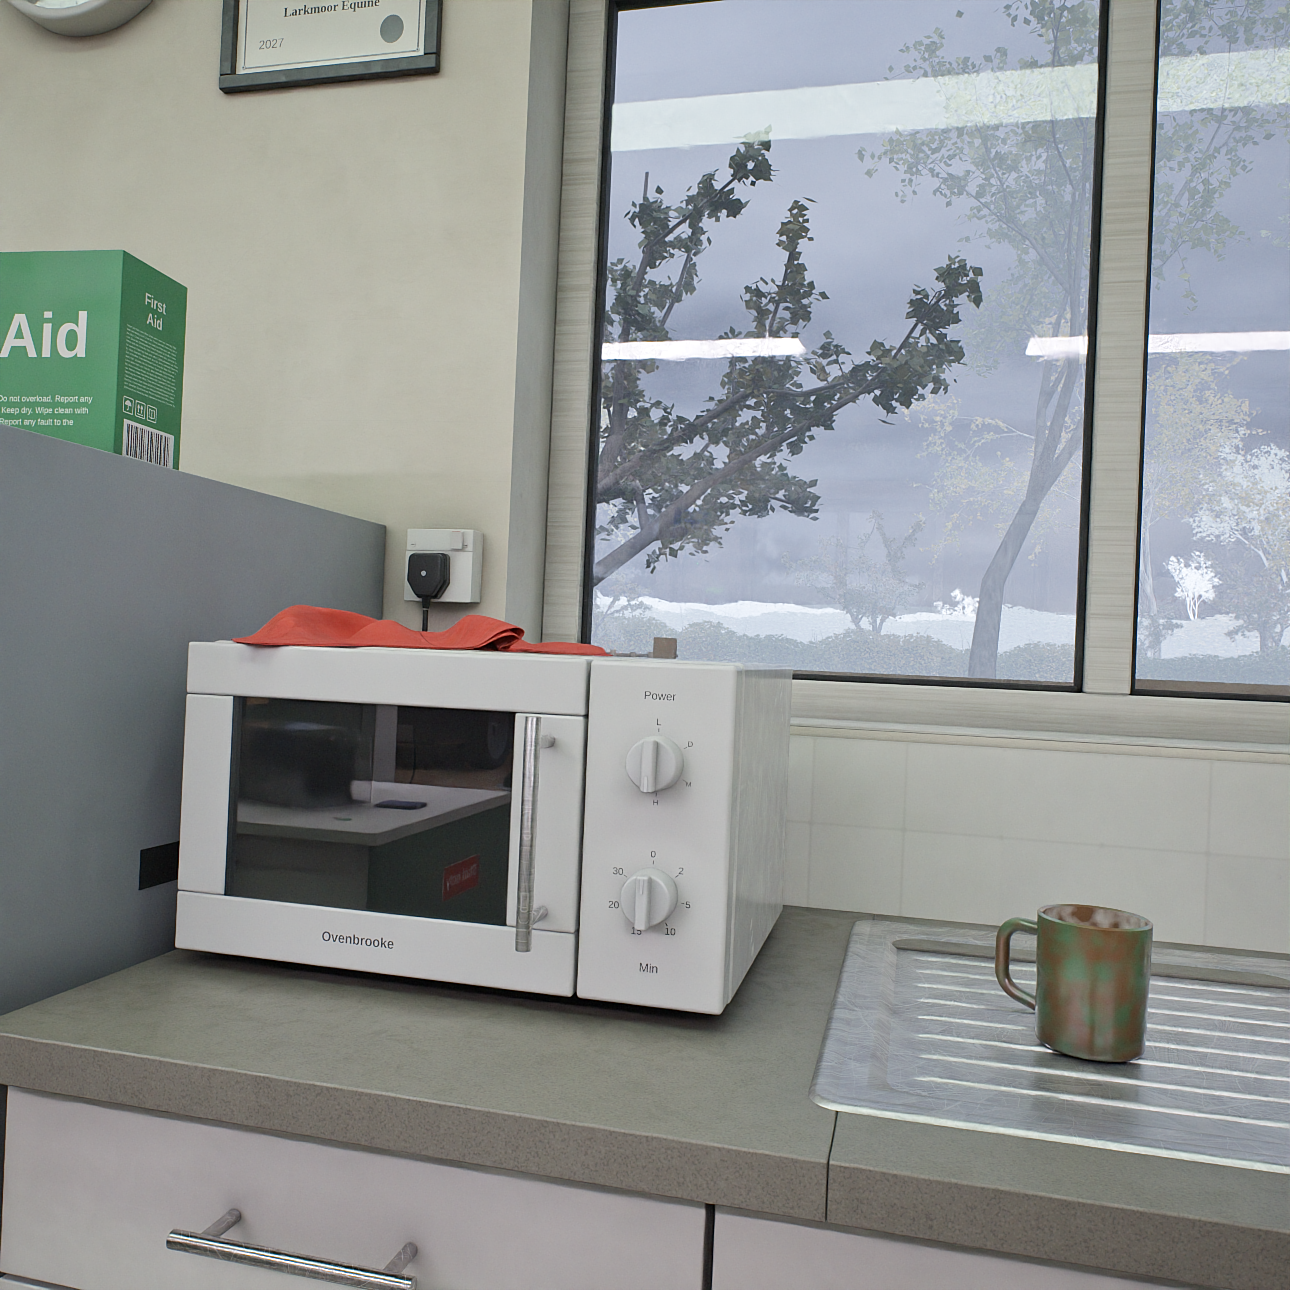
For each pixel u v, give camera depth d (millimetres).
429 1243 696
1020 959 1048
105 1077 718
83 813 885
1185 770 1134
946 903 1190
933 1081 735
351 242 1387
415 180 1367
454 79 1356
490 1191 687
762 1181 612
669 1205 659
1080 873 1157
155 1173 747
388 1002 838
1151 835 1141
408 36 1368
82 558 873
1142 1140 637
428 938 852
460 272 1349
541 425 1425
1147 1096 725
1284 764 1113
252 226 1422
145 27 1468
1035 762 1170
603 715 820
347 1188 711
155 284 1008
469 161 1349
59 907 864
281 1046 738
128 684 930
